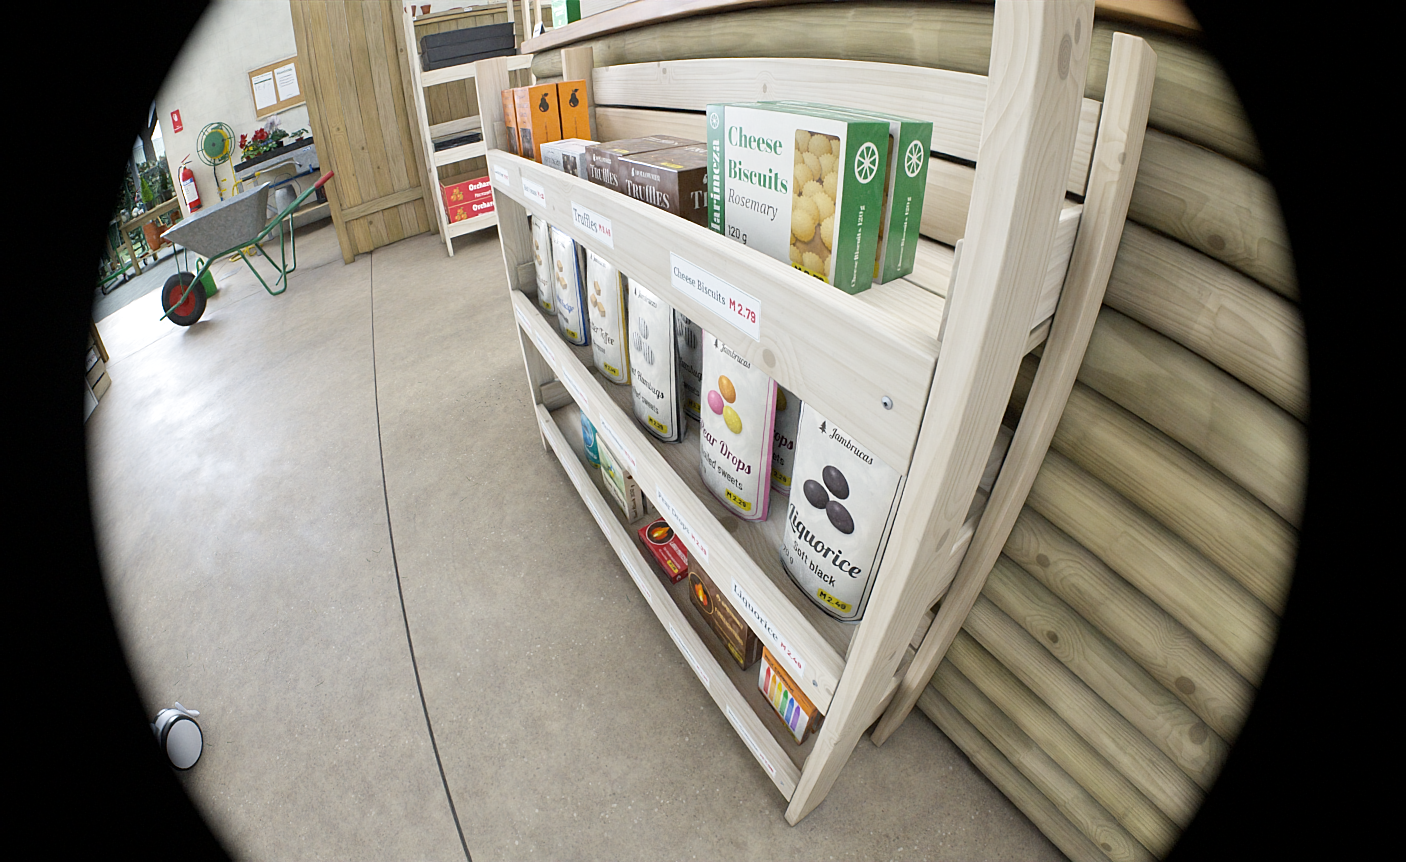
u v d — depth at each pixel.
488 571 0.984
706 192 0.447
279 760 0.621
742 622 0.644
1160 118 0.253
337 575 0.954
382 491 1.167
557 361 0.848
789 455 0.557
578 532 1.068
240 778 0.574
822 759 0.452
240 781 0.569
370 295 2.260
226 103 3.056
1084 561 0.426
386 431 1.366
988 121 0.155
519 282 1.028
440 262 2.546
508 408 1.436
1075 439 0.399
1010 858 0.523
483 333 1.825
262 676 0.740
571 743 0.717
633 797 0.653
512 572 0.984
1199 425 0.289
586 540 1.051
